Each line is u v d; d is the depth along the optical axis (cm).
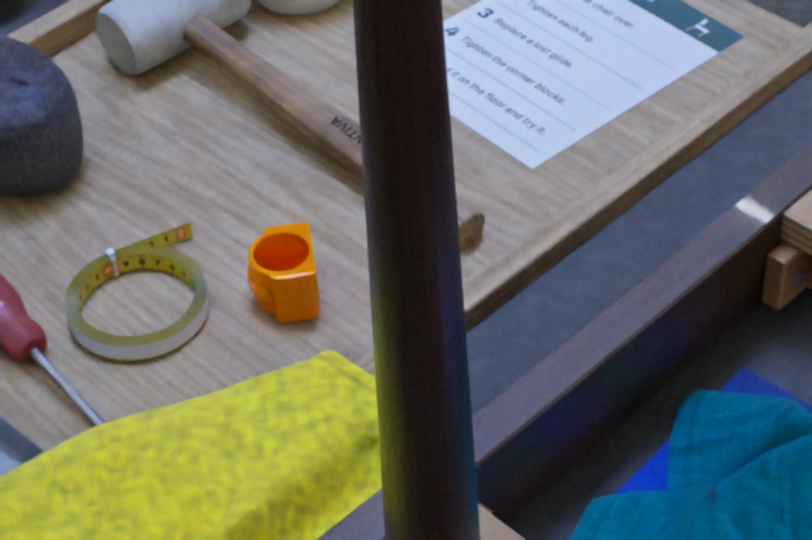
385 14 52.1
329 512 87.3
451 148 57.3
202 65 117.8
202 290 99.8
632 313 86.6
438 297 60.7
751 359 94.3
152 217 106.6
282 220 105.8
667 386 93.2
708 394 91.2
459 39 118.4
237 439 87.6
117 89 116.4
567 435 85.6
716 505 83.1
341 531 77.5
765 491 82.8
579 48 117.0
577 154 108.9
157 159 110.7
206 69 117.5
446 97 55.6
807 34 113.5
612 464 89.5
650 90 113.3
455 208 59.1
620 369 86.3
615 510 86.0
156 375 96.8
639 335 85.9
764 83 109.9
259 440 87.8
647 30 118.1
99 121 113.9
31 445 91.0
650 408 92.1
